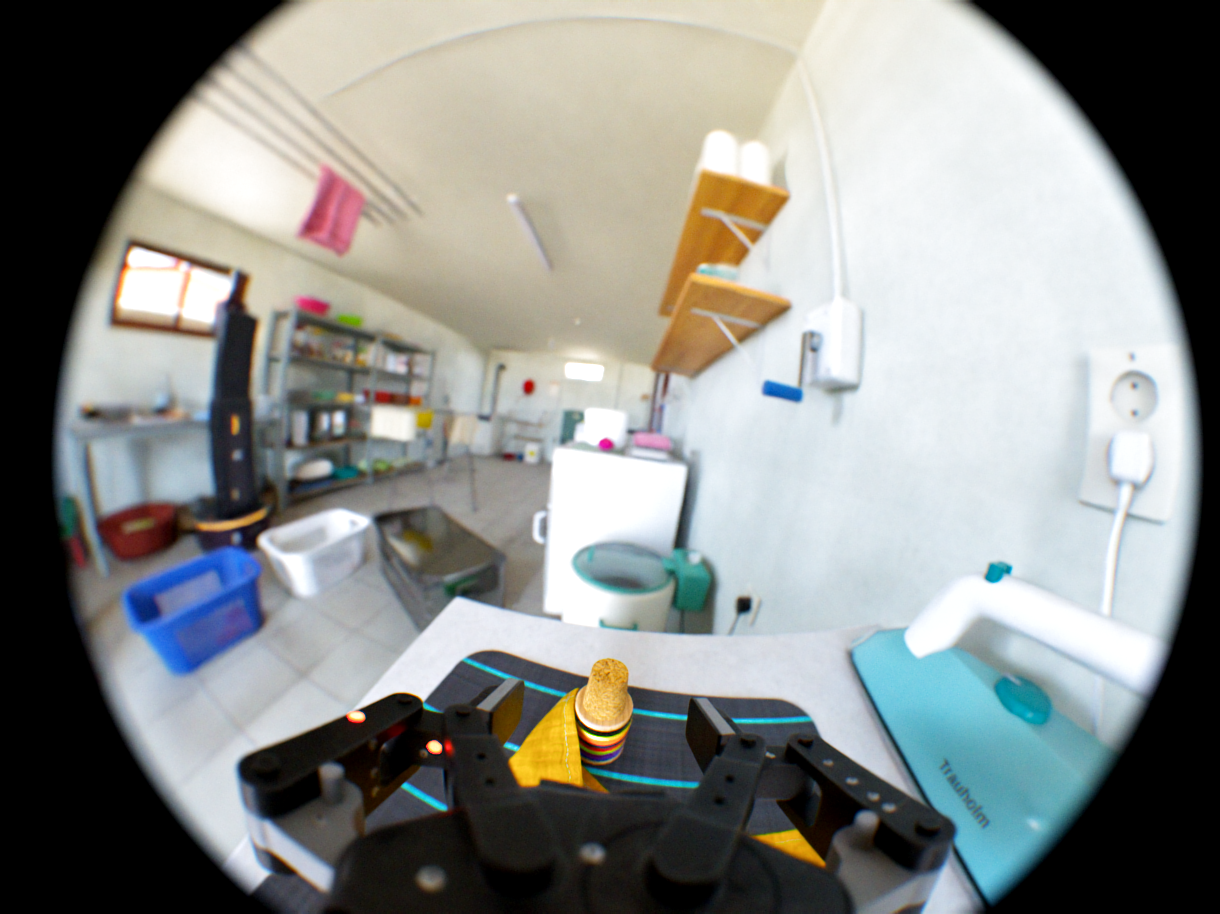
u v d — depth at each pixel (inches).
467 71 14.67
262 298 40.00
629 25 10.65
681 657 8.12
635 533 47.17
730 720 3.20
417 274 78.95
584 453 45.26
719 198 22.98
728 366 38.83
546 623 8.93
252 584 19.58
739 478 30.83
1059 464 2.99
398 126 20.50
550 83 19.17
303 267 50.65
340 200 25.47
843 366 13.34
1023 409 4.32
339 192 24.35
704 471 44.97
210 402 21.90
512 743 4.31
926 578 7.79
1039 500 3.63
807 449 18.75
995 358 5.28
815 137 13.50
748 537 26.24
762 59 12.41
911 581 8.52
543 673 6.64
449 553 40.73
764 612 20.33
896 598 9.07
